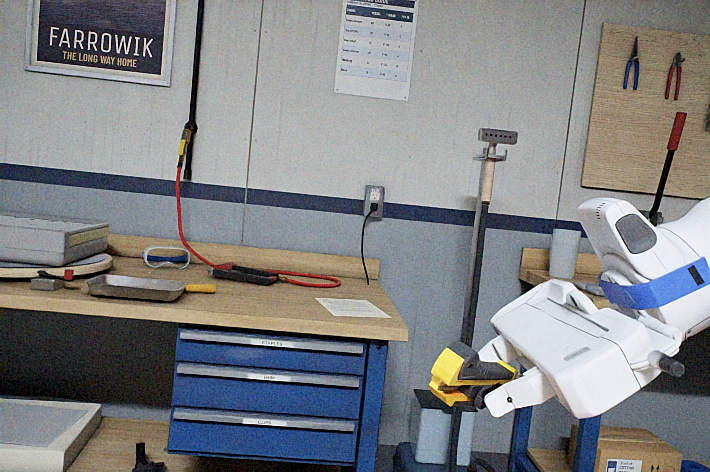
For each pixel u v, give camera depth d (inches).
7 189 90.84
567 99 95.06
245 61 91.38
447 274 96.36
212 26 90.61
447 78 93.56
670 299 18.37
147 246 91.84
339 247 94.85
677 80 94.54
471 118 94.36
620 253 19.27
